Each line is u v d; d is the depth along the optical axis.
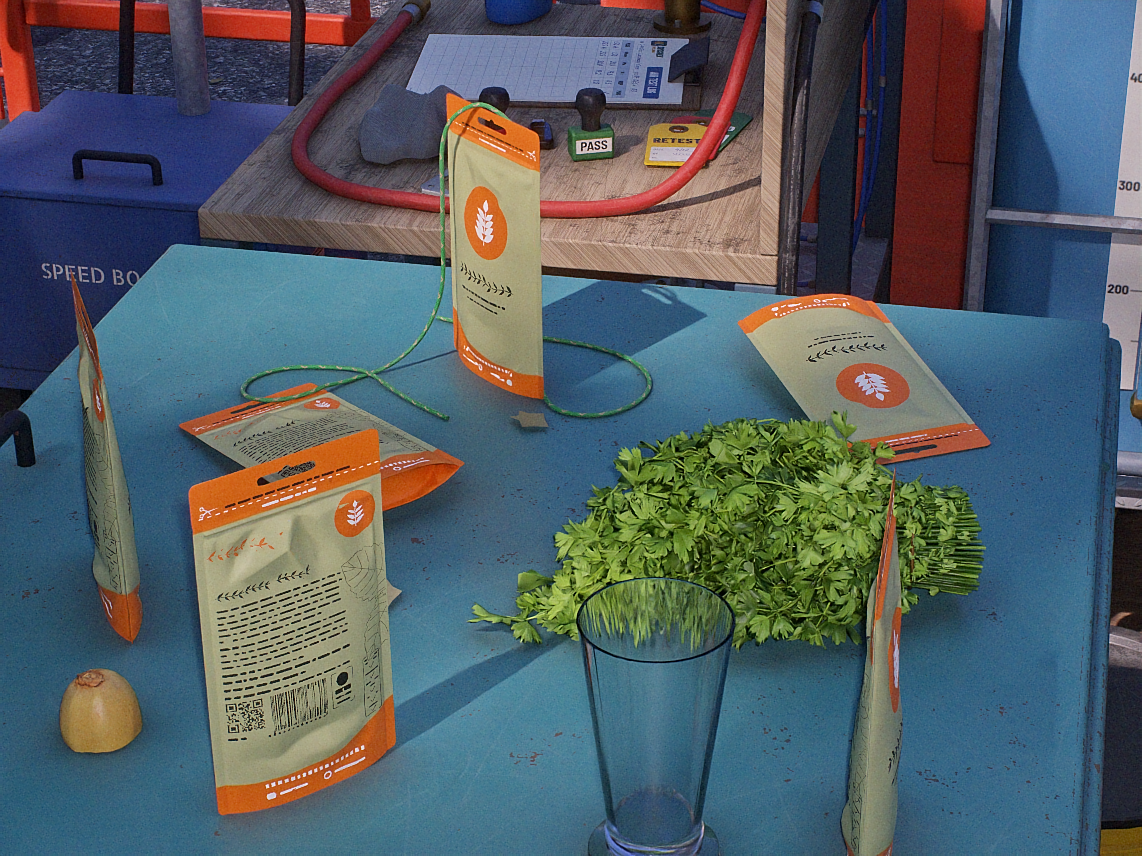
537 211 1.480
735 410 1.527
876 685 1.023
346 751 1.171
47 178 3.336
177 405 1.540
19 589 1.340
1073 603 1.316
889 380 1.526
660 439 1.493
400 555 1.369
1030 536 1.382
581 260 2.172
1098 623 1.326
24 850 1.129
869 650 1.036
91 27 3.972
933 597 1.323
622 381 1.565
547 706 1.232
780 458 1.320
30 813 1.155
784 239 2.112
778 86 2.051
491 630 1.297
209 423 1.509
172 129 3.505
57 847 1.131
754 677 1.254
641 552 1.269
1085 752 1.199
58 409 1.537
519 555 1.368
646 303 1.674
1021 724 1.214
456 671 1.262
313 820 1.148
